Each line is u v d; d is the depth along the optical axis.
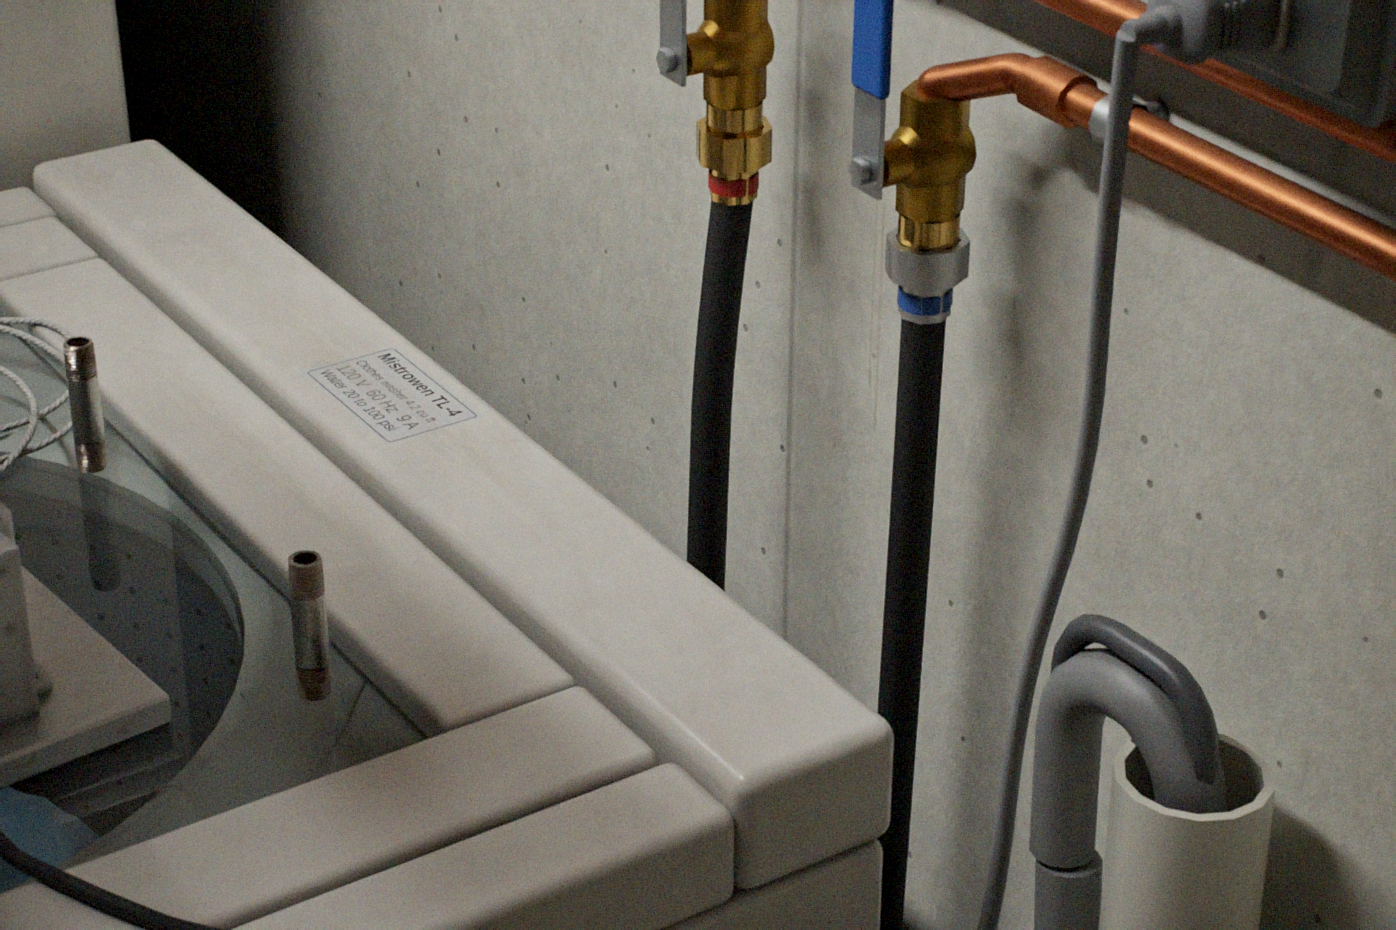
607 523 1.228
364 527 1.247
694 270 1.398
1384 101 0.900
